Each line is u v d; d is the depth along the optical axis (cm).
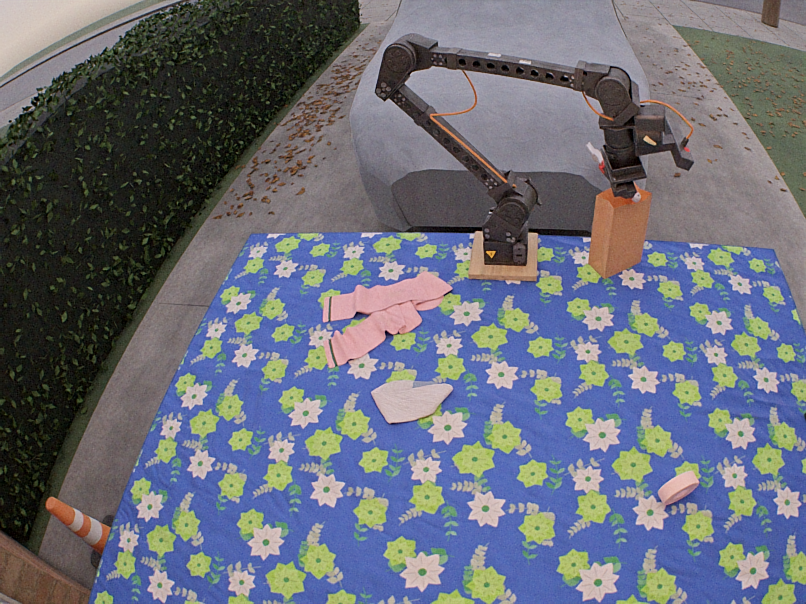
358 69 464.8
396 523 81.5
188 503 85.4
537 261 121.4
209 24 294.6
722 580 65.7
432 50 89.5
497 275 117.3
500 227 111.7
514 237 112.2
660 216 269.3
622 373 97.4
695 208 272.0
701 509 75.5
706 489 77.9
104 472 188.3
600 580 70.3
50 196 184.2
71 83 193.9
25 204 168.6
